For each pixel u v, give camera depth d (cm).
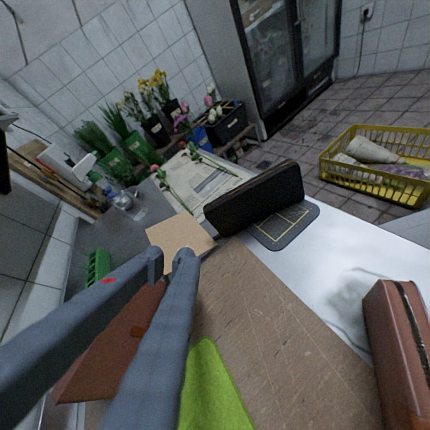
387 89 164.7
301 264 28.3
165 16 152.4
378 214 104.0
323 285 25.2
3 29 116.9
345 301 23.0
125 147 170.3
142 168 177.1
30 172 68.4
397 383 12.8
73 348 11.1
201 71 186.7
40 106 141.6
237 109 168.6
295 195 33.3
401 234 73.8
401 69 169.4
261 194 31.3
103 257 52.3
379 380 17.0
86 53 140.1
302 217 32.8
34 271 43.6
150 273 22.8
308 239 30.2
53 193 73.2
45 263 47.6
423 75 154.5
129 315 30.1
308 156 159.3
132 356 30.1
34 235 51.3
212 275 34.4
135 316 31.0
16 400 7.9
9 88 121.6
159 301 35.9
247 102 179.1
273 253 31.5
